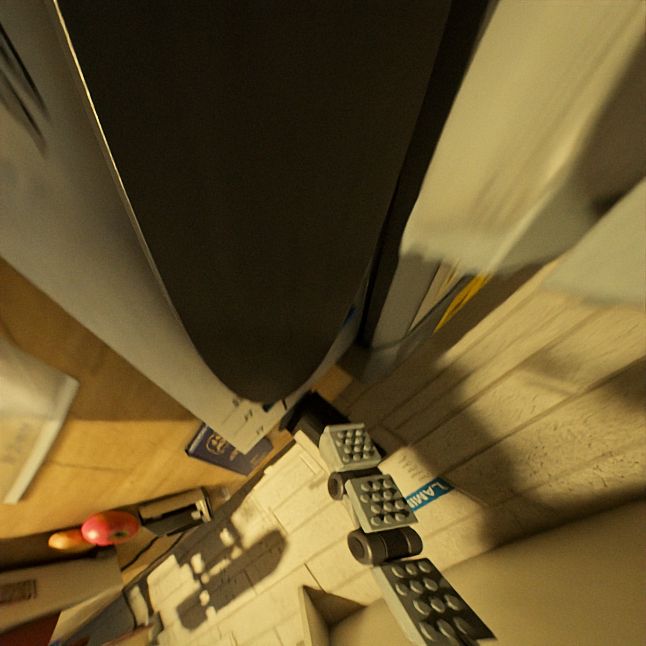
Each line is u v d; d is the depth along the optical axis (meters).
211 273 0.106
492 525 0.349
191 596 0.626
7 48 0.085
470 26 0.126
